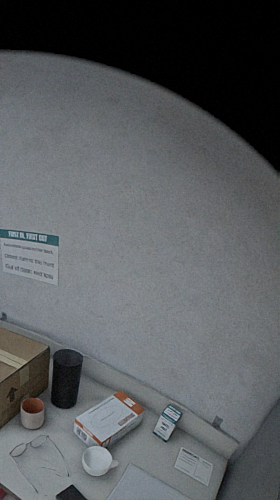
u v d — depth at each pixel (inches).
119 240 28.13
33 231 35.93
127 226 26.00
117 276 31.89
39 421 37.77
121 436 36.55
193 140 11.60
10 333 41.68
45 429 38.84
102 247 30.51
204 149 11.63
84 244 32.02
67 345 46.35
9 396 37.01
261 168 8.03
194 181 15.80
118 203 24.50
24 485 33.43
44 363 39.71
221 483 32.26
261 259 15.94
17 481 33.86
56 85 14.19
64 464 34.92
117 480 32.70
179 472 32.32
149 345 34.81
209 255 20.87
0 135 25.55
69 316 42.21
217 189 14.49
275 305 17.56
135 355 37.58
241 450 30.69
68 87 13.80
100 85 11.50
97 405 37.42
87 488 32.43
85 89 13.07
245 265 18.04
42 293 43.04
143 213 23.30
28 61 11.31
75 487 32.08
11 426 39.61
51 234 34.33
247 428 28.44
